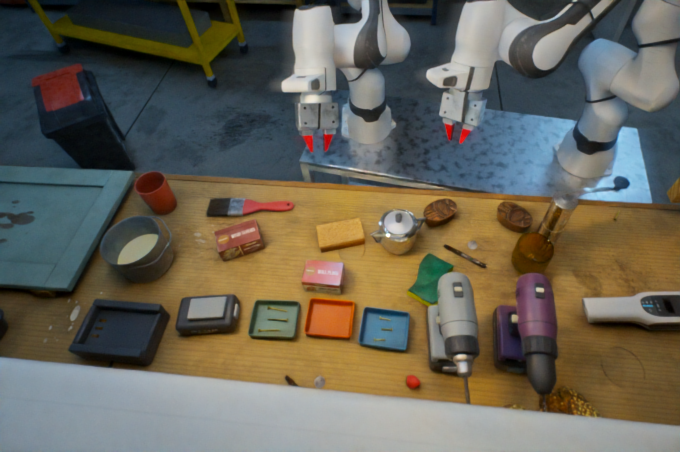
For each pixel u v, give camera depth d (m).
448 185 1.329
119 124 2.672
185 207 1.147
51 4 3.661
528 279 0.752
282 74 2.941
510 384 0.848
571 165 1.331
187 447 0.474
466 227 1.080
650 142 2.439
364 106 1.346
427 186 1.359
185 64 3.050
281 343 0.912
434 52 3.049
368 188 1.168
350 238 1.036
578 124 1.273
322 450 0.469
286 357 0.893
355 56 0.943
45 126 2.000
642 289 0.963
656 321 0.864
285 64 3.013
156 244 0.960
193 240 1.081
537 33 0.780
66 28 2.988
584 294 0.960
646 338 0.896
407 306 0.955
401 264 1.021
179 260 1.046
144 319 0.916
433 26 3.261
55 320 0.960
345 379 0.863
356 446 0.470
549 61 0.794
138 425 0.490
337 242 1.031
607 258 1.014
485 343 0.899
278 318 0.942
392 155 1.414
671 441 0.464
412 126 1.497
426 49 3.075
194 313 0.901
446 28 3.238
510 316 0.849
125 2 2.988
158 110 2.744
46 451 0.476
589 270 0.996
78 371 0.529
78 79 2.136
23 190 1.149
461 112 0.940
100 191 1.138
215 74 2.965
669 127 2.510
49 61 3.127
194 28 2.547
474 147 1.425
